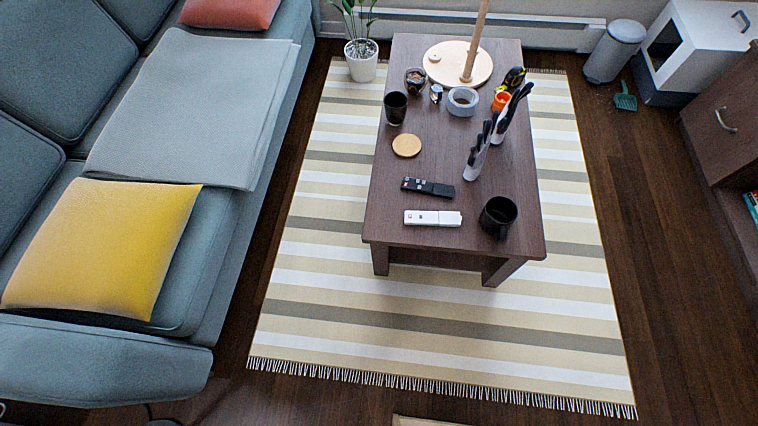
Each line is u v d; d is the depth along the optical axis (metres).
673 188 1.528
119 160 1.087
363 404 1.148
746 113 1.323
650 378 1.168
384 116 1.190
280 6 1.526
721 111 1.431
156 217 0.897
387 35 1.977
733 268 1.346
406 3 1.874
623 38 1.614
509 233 0.966
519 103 1.206
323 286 1.340
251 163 1.091
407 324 1.264
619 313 1.273
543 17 1.828
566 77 1.874
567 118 1.731
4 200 0.939
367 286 1.336
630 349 1.213
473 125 1.162
